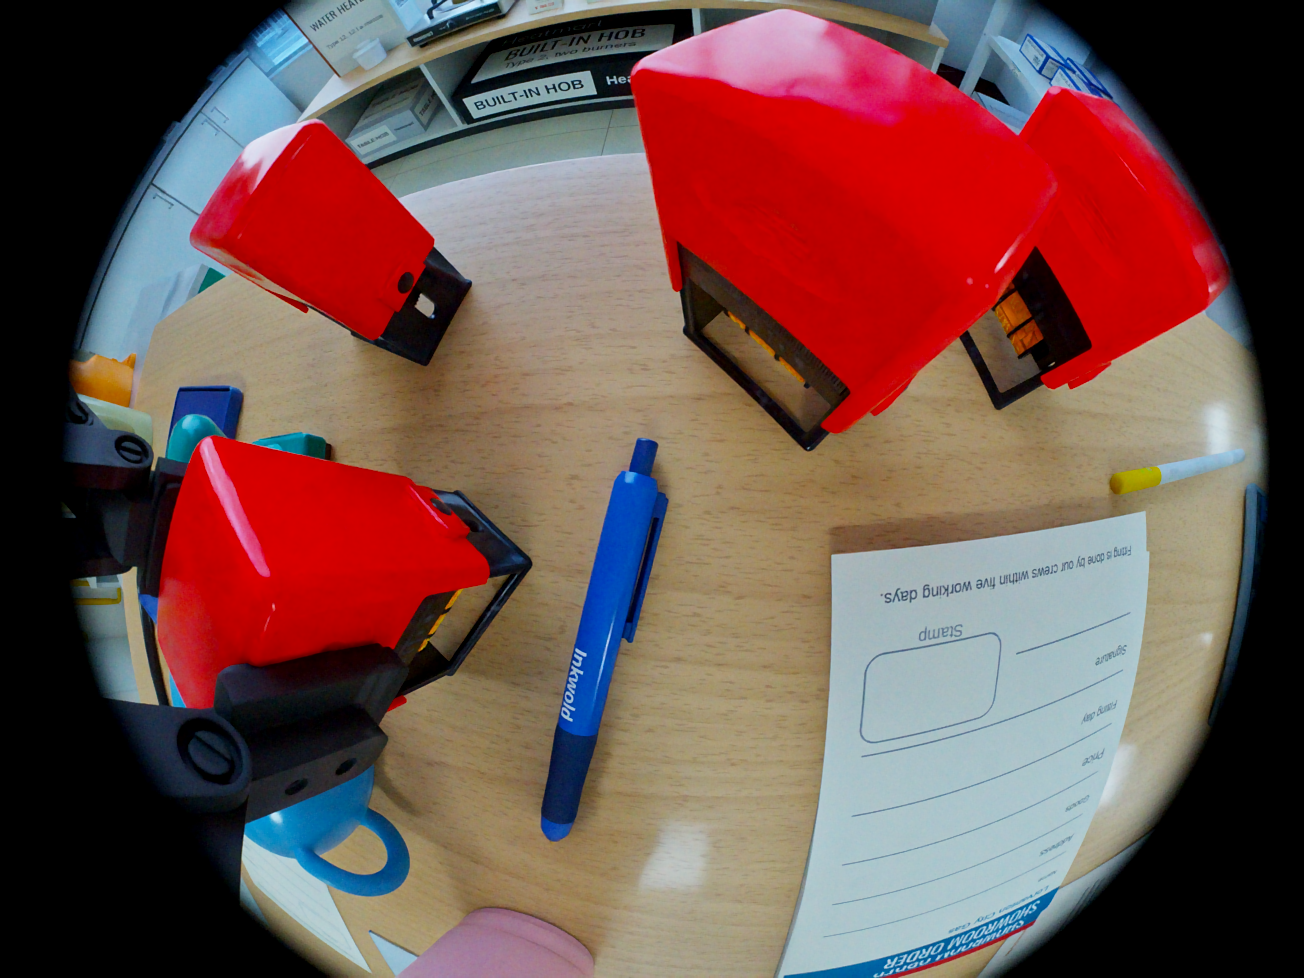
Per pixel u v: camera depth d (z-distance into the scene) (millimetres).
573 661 114
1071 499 112
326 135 58
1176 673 88
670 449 129
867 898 93
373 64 711
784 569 122
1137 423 109
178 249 677
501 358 139
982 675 102
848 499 122
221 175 735
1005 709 99
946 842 93
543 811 109
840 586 112
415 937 112
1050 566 103
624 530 116
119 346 526
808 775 112
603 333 136
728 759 116
